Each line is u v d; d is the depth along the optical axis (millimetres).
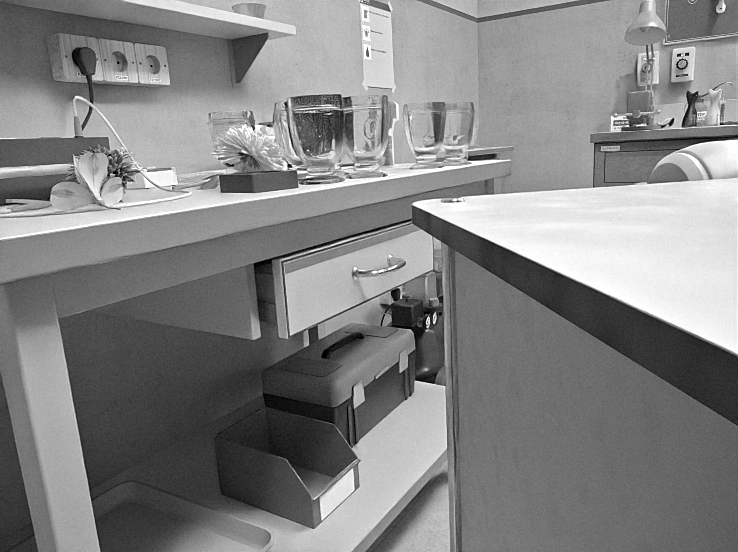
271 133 1336
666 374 89
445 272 286
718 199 230
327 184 867
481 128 2922
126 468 1327
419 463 1235
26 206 698
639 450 134
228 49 1493
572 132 2696
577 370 162
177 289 868
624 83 2539
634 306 97
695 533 116
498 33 2777
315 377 1262
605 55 2554
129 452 1331
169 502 1111
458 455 305
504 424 228
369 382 1353
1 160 797
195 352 1474
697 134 1785
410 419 1433
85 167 611
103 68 1169
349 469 1113
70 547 549
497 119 2869
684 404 116
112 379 1281
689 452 116
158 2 1139
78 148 892
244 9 1405
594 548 161
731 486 105
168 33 1339
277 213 713
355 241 921
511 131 2845
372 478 1189
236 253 715
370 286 968
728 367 76
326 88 1852
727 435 105
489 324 237
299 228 814
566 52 2636
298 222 811
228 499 1146
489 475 254
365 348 1424
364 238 941
